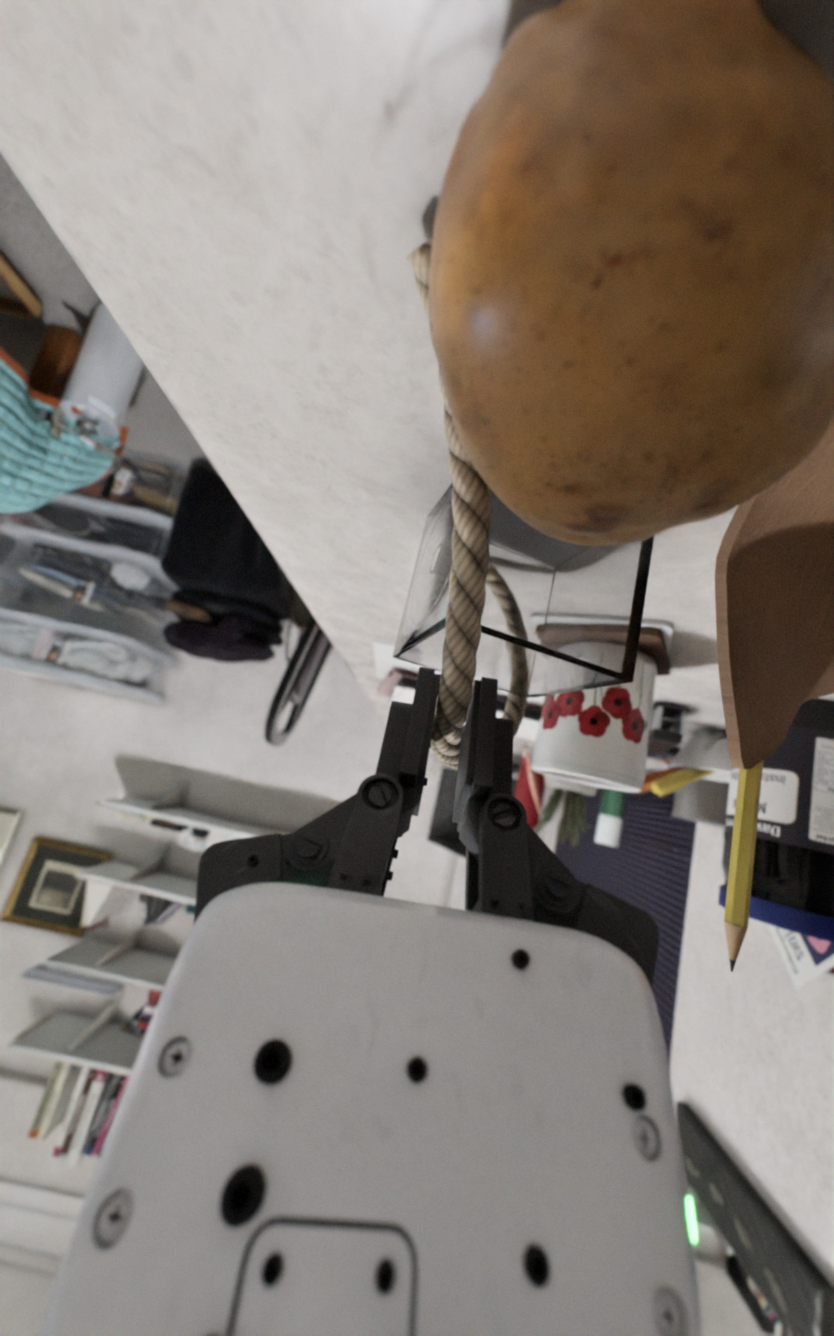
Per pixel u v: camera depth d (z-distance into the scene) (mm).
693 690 443
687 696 466
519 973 98
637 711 334
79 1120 1617
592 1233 76
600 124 64
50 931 1885
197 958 95
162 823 1787
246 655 1857
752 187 67
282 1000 91
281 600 1805
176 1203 74
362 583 367
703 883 780
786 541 160
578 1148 82
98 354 1197
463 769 145
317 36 95
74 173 130
